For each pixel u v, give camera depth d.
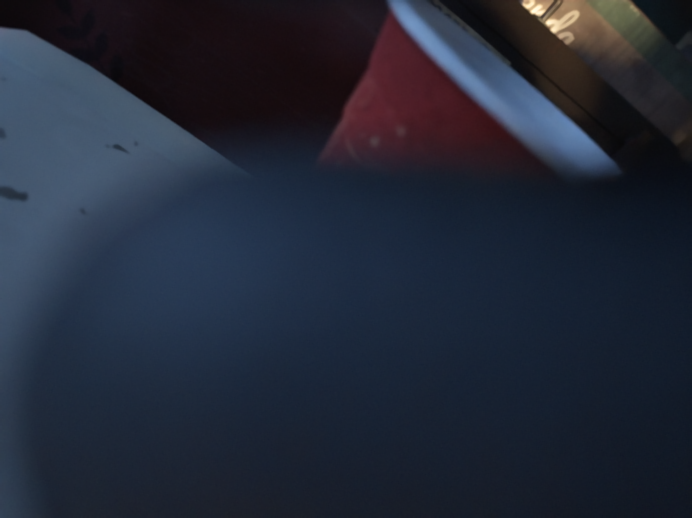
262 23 0.390
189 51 0.403
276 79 0.410
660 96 0.960
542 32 0.709
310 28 0.394
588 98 0.732
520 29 0.700
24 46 0.235
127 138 0.233
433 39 0.108
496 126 0.104
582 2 0.886
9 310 0.147
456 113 0.108
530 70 0.710
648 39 0.913
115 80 0.411
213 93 0.416
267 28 0.391
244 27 0.391
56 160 0.197
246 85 0.412
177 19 0.392
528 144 0.102
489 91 0.103
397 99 0.118
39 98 0.216
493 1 0.688
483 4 0.684
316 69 0.405
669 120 0.982
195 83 0.413
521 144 0.103
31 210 0.175
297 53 0.399
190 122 0.427
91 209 0.191
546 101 0.171
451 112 0.109
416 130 0.115
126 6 0.389
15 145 0.190
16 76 0.218
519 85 0.172
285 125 0.428
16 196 0.175
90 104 0.233
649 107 0.970
